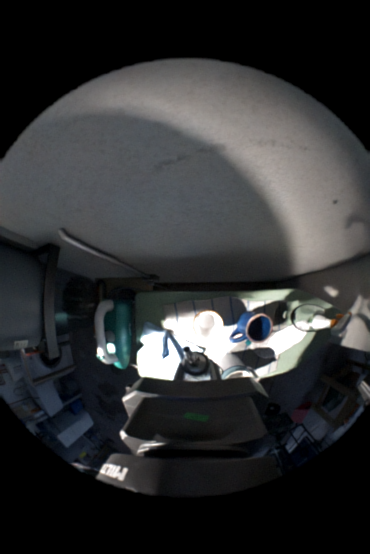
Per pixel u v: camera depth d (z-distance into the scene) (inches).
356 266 11.32
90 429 37.18
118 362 14.64
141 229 10.60
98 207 6.85
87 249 11.84
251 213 7.99
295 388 38.40
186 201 7.30
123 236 11.62
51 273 9.46
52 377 30.60
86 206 6.42
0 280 3.21
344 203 3.62
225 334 15.85
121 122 2.00
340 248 9.89
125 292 35.21
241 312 16.07
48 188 3.57
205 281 45.12
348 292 13.61
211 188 6.10
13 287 4.80
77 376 49.76
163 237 12.37
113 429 41.39
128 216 8.49
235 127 2.43
